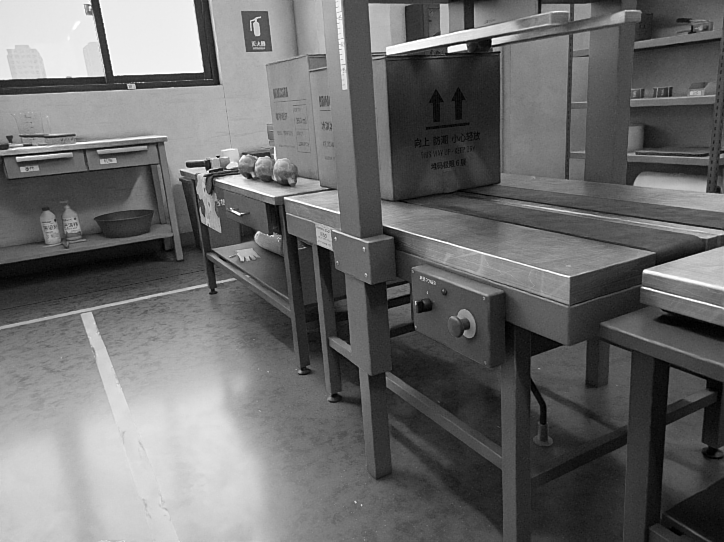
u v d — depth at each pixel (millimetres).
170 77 4127
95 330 2747
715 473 1461
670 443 1589
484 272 1077
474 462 1564
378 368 1422
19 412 2029
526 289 990
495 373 2042
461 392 1930
